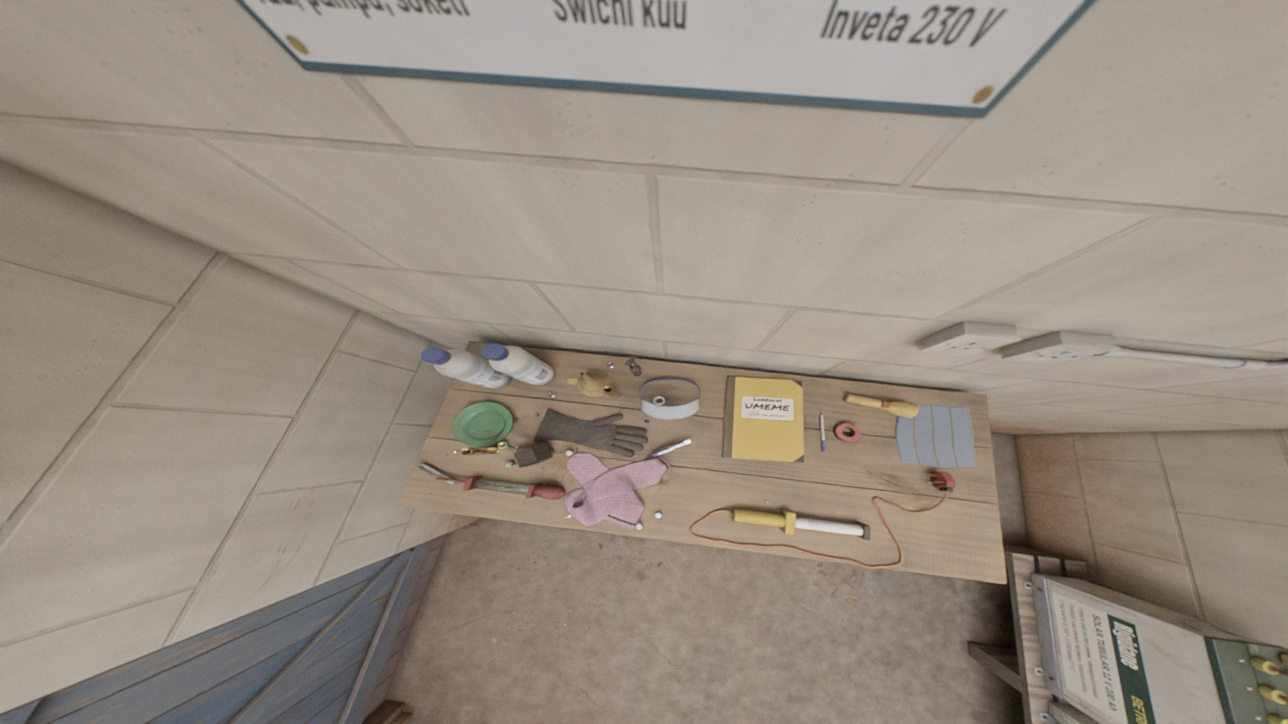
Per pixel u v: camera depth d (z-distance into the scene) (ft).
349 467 2.606
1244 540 2.905
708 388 2.626
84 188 1.257
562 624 4.300
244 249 1.631
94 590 1.512
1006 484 4.828
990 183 0.793
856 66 0.586
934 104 0.632
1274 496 2.804
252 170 1.047
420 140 0.858
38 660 1.404
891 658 4.164
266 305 1.915
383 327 2.659
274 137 0.903
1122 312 1.292
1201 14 0.479
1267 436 2.893
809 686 4.077
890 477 2.397
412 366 3.013
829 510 2.327
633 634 4.261
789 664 4.150
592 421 2.512
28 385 1.266
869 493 2.362
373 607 3.583
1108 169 0.725
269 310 1.933
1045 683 3.486
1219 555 3.018
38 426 1.302
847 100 0.643
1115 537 3.722
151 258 1.489
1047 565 3.847
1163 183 0.743
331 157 0.953
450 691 4.081
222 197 1.212
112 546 1.538
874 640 4.226
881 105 0.645
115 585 1.569
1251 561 2.851
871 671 4.122
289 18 0.612
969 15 0.504
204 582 1.883
